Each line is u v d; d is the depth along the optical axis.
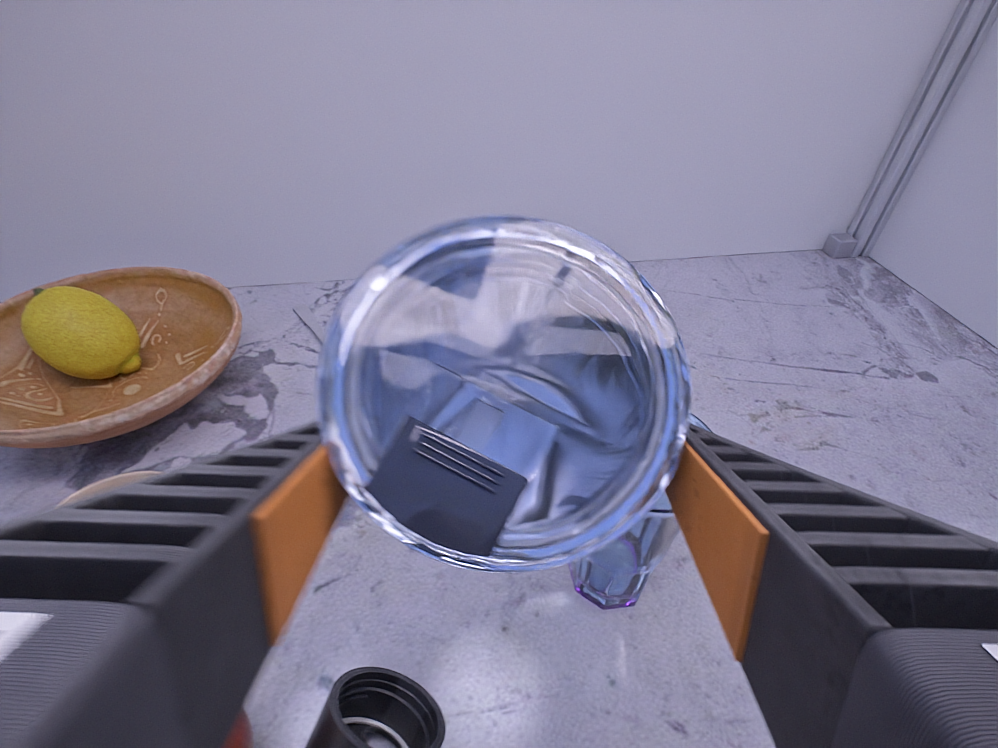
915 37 0.629
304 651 0.354
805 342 0.632
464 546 0.092
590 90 0.600
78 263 0.619
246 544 0.071
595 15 0.553
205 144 0.563
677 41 0.584
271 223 0.630
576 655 0.359
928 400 0.564
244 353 0.579
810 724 0.060
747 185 0.715
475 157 0.625
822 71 0.635
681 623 0.378
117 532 0.069
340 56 0.535
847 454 0.502
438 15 0.528
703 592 0.395
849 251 0.786
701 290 0.710
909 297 0.717
